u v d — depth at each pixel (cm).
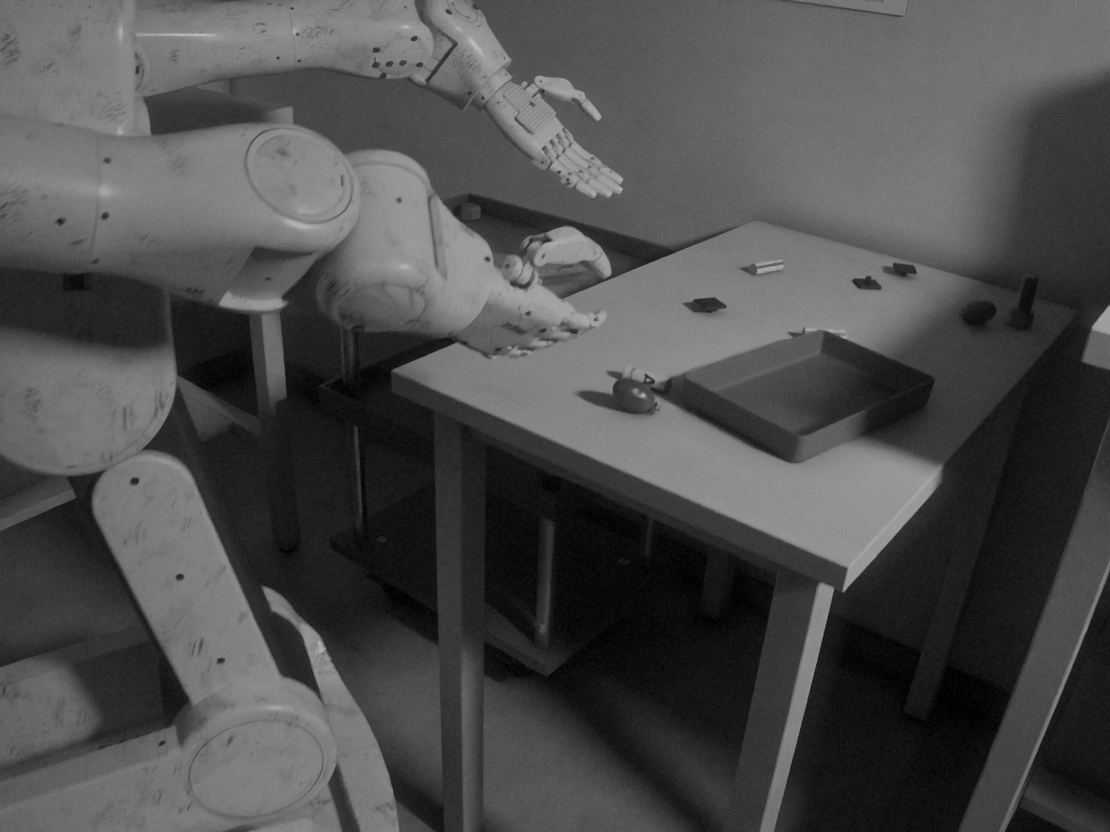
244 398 252.4
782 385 102.4
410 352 179.2
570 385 101.1
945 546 155.8
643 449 90.4
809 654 86.7
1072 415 135.6
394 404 166.9
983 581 153.5
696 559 189.1
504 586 169.9
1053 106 122.9
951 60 129.0
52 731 100.1
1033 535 145.5
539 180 182.2
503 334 74.9
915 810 144.5
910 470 88.9
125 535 78.9
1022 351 114.3
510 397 98.4
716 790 147.6
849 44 137.2
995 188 131.6
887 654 168.7
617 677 169.0
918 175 137.9
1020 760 93.1
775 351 105.0
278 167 55.3
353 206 57.4
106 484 76.3
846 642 173.4
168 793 88.4
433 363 104.5
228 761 89.3
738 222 159.4
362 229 59.7
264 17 99.2
